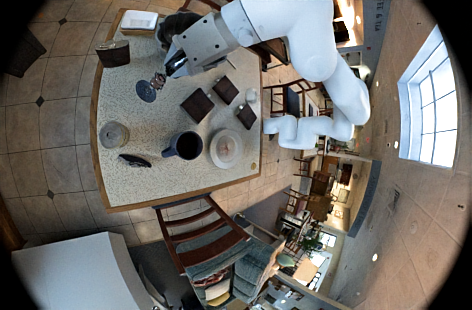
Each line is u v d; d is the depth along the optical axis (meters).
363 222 2.482
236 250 1.033
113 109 0.233
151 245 0.967
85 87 0.420
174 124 0.370
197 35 0.120
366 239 1.687
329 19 0.052
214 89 0.418
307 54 0.104
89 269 0.255
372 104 3.065
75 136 0.447
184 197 0.429
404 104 0.839
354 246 2.253
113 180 0.260
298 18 0.066
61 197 0.353
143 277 0.695
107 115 0.224
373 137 3.262
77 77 0.338
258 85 0.591
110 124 0.169
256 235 2.285
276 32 0.095
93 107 0.187
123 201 0.284
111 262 0.395
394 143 1.362
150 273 0.925
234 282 1.206
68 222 0.371
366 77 2.460
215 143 0.467
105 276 0.301
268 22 0.081
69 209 0.401
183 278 1.257
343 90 0.169
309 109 1.153
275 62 1.865
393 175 1.298
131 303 0.271
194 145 0.388
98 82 0.176
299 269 0.890
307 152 1.252
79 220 0.461
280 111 1.481
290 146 0.552
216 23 0.095
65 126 0.365
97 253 0.368
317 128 0.433
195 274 0.717
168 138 0.365
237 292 1.209
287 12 0.063
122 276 0.377
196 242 1.096
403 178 0.884
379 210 1.607
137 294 0.376
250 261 1.026
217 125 0.477
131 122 0.279
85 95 0.441
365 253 1.354
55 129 0.297
